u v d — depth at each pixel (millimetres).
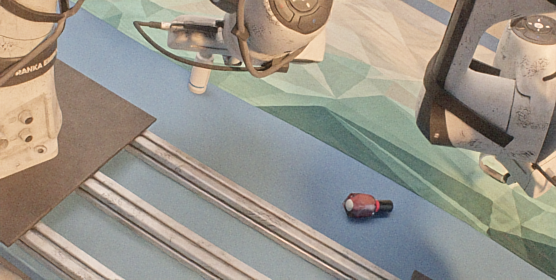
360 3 1383
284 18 514
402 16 1406
